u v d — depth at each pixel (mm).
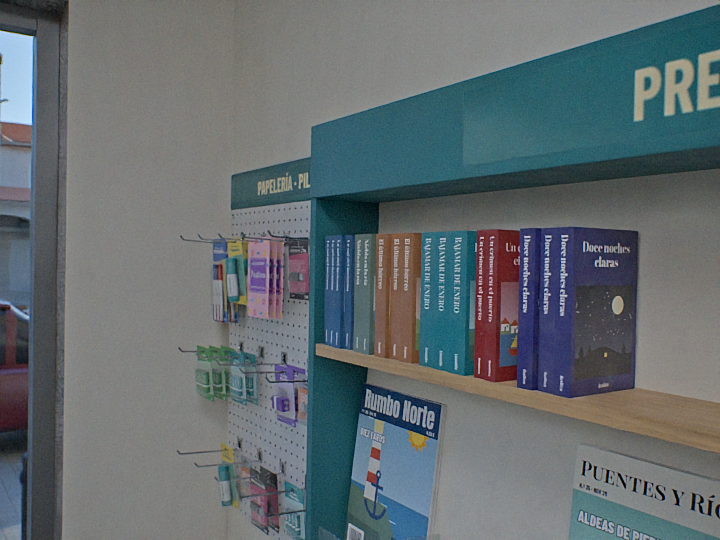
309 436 1127
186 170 1687
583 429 809
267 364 1455
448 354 854
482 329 809
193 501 1715
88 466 1570
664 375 745
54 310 1614
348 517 1149
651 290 758
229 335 1727
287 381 1229
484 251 807
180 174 1678
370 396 1143
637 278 773
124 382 1612
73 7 1531
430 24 1107
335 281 1075
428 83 1110
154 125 1640
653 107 616
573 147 688
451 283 850
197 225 1706
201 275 1714
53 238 1610
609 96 654
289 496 1388
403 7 1167
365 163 994
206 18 1708
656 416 627
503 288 792
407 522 1025
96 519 1582
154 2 1634
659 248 751
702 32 579
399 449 1063
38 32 1582
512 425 899
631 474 738
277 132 1550
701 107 579
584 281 713
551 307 728
